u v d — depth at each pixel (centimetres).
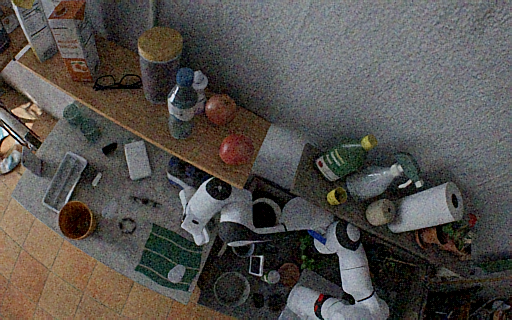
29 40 39.0
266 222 105.1
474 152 47.1
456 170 55.0
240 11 41.7
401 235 70.7
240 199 66.5
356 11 34.1
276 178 100.7
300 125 66.0
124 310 134.9
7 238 112.1
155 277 80.3
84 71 47.9
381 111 50.6
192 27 48.3
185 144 56.7
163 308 146.1
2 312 88.4
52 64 49.0
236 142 53.0
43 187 73.4
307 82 51.9
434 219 54.4
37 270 116.8
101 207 81.6
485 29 25.3
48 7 51.0
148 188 91.7
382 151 61.8
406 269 122.1
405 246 69.8
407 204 63.1
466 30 27.4
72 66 45.2
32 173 72.7
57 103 127.4
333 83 49.4
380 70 42.1
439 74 36.7
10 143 134.0
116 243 79.4
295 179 63.5
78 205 70.6
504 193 52.4
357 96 49.8
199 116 60.7
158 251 84.5
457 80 35.6
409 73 39.7
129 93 55.6
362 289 73.0
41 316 105.0
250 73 55.9
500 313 161.8
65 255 131.0
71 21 33.8
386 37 35.9
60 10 31.5
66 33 35.9
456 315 145.7
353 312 69.0
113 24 53.2
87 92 51.1
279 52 47.7
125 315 133.7
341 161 57.2
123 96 54.7
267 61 51.0
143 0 44.4
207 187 61.0
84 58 44.0
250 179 111.0
